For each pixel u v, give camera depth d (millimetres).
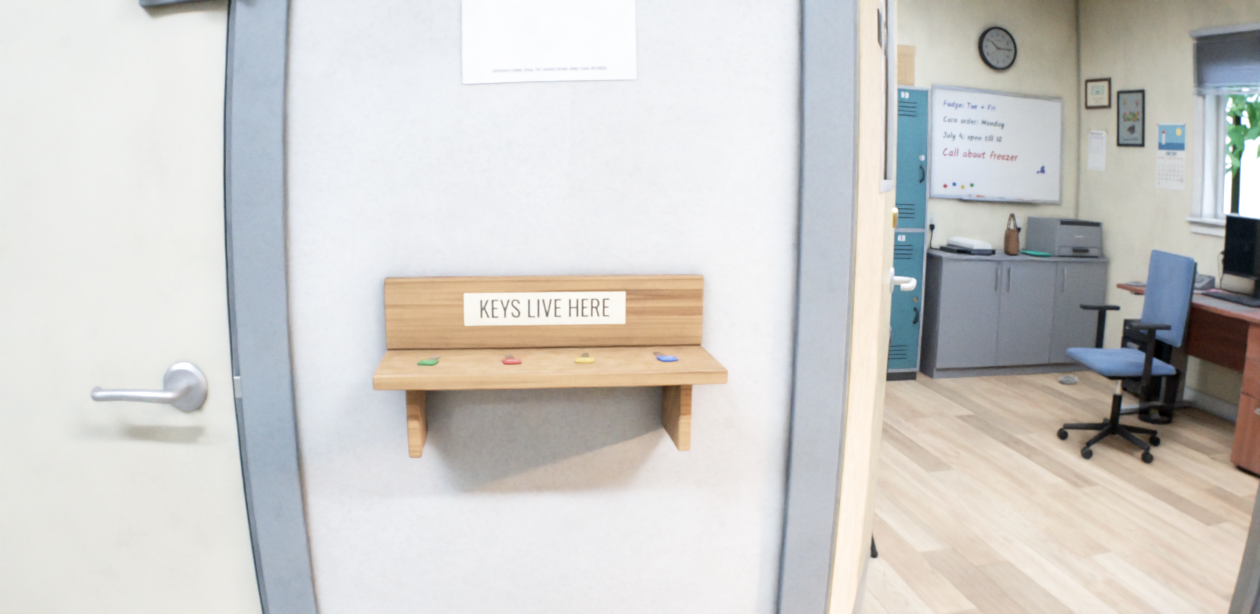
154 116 1012
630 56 1095
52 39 966
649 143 1119
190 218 1042
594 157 1111
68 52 974
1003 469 3751
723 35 1110
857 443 1577
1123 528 3007
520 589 1189
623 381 1008
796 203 1161
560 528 1183
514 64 1074
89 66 983
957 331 5421
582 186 1114
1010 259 5390
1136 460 3776
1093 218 5727
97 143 1003
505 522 1170
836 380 1194
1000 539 3000
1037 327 5517
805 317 1172
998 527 3110
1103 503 3277
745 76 1123
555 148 1101
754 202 1152
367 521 1141
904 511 3312
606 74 1094
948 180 5715
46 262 1014
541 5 1067
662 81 1108
